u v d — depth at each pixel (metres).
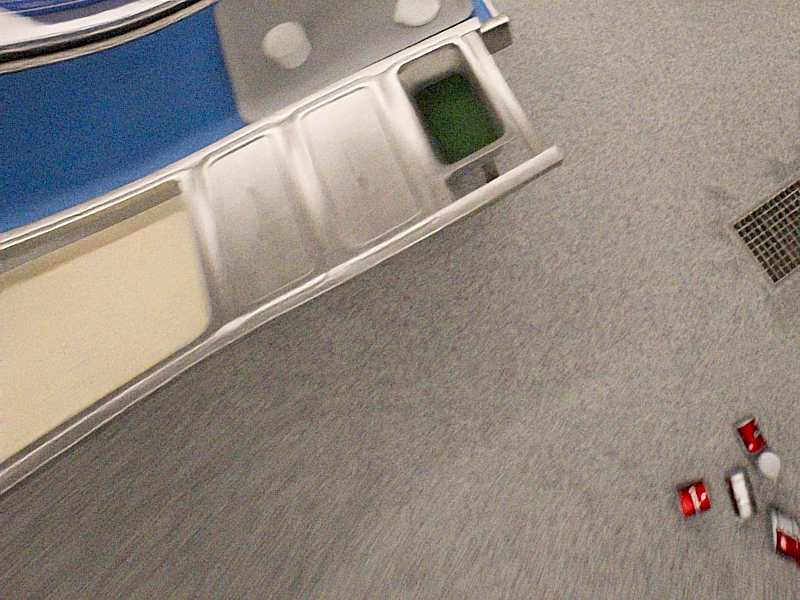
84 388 0.835
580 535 1.386
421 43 1.118
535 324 1.686
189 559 1.415
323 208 0.929
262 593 1.377
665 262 1.792
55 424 0.821
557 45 2.235
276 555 1.395
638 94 2.121
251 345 1.609
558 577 1.352
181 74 1.147
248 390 1.548
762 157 1.992
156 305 0.879
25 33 1.151
